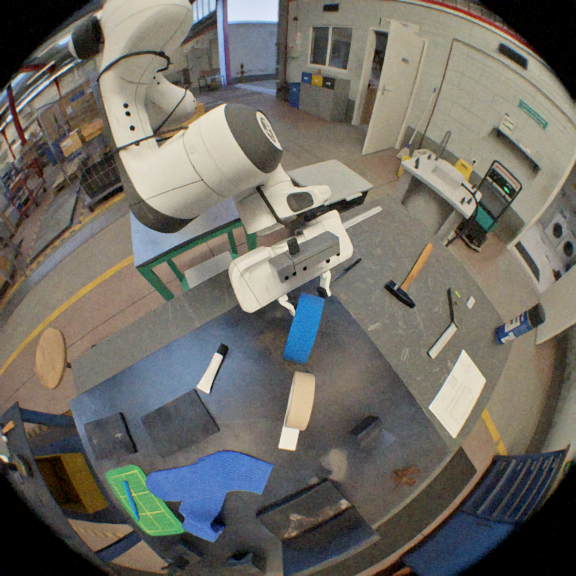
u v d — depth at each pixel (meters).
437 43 0.884
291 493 0.243
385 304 0.521
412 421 0.304
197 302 0.509
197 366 0.355
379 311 0.511
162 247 0.561
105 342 0.435
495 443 0.754
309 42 2.375
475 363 0.428
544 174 0.830
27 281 1.351
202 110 2.016
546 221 2.420
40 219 1.976
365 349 0.380
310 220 0.319
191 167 0.159
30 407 0.676
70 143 1.151
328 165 1.190
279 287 0.308
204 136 0.146
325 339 0.390
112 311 1.291
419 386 0.412
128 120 0.142
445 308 0.517
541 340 1.056
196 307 0.503
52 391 0.864
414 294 0.538
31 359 0.931
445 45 0.821
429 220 0.946
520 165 1.127
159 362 0.352
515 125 0.826
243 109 0.148
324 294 0.347
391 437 0.262
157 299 1.363
